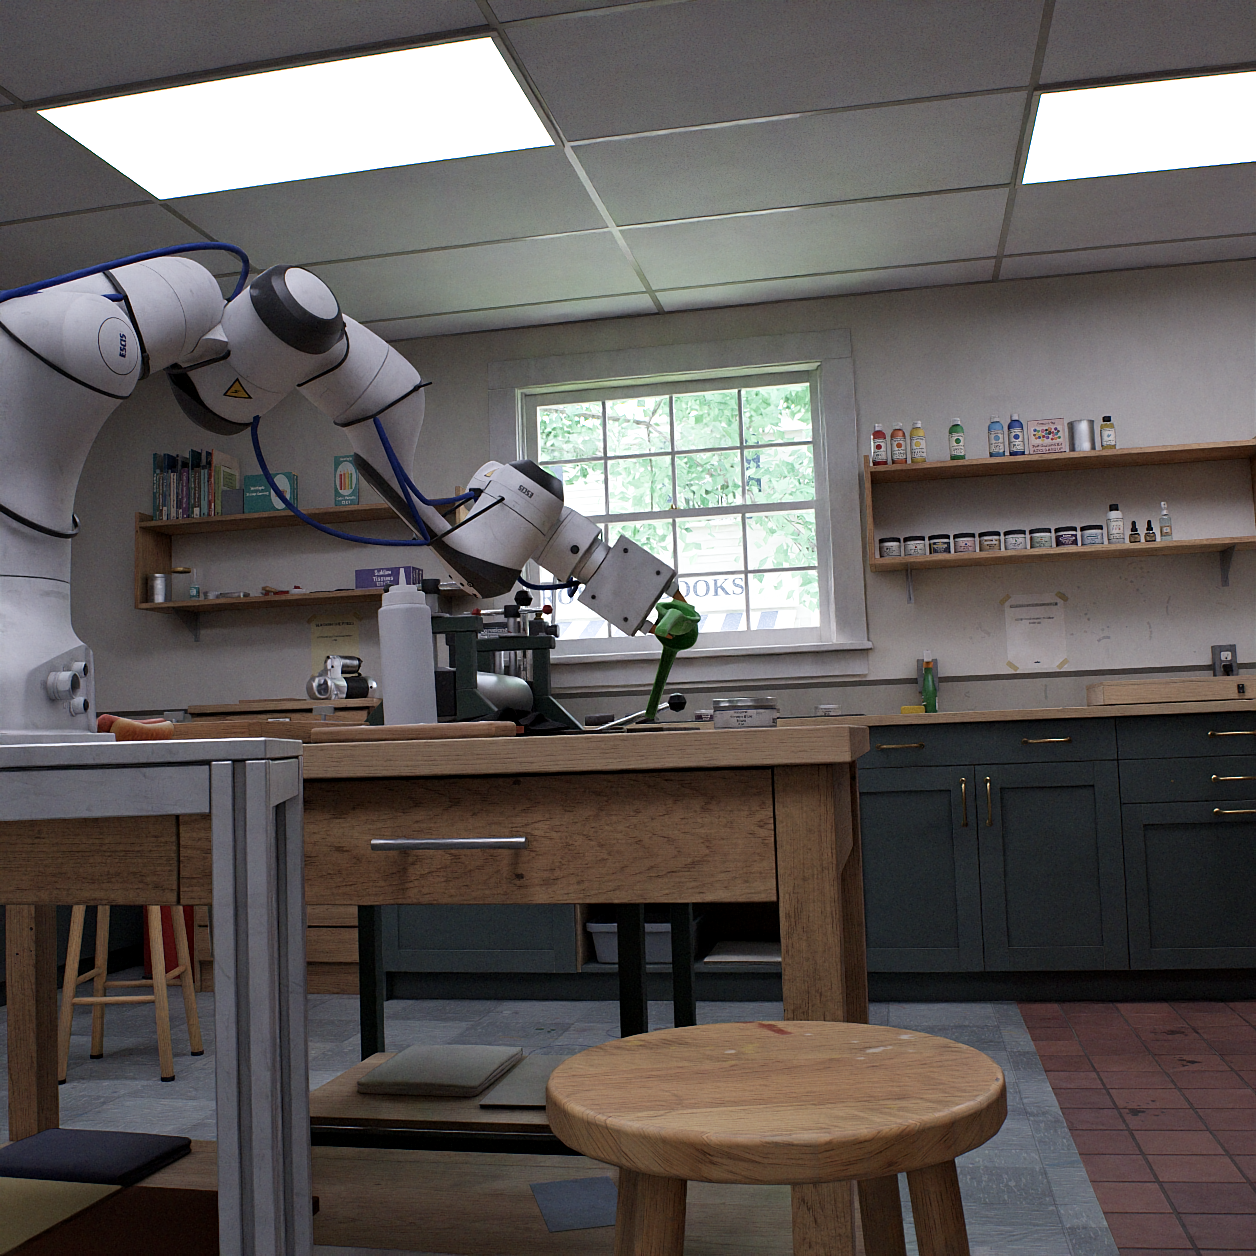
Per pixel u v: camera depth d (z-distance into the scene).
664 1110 0.811
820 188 3.823
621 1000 2.144
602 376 4.930
